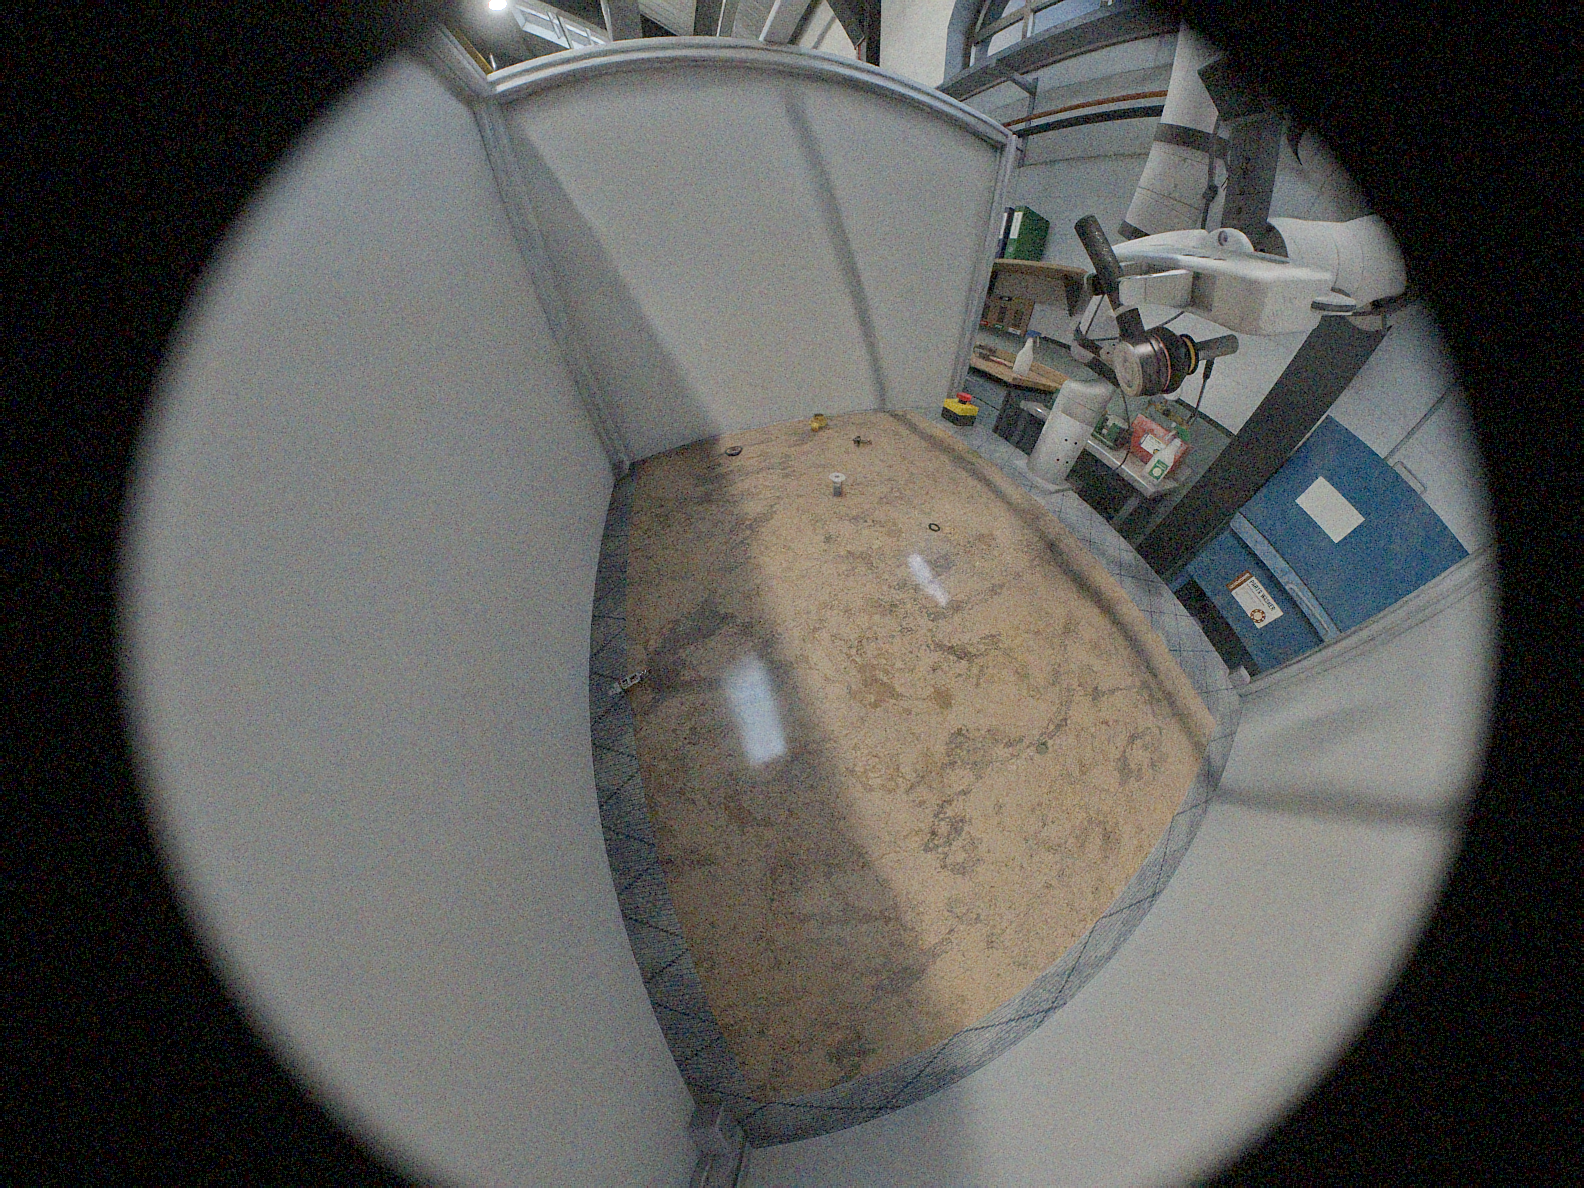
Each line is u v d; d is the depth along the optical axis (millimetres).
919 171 187
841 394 587
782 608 307
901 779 211
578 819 164
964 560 340
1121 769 183
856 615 300
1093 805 171
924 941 135
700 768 220
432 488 100
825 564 339
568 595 268
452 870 56
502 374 162
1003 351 1349
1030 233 633
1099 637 270
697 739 234
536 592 211
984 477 458
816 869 175
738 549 357
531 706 167
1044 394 1154
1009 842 170
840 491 413
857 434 541
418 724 72
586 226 163
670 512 411
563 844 136
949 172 184
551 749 171
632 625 300
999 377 1064
